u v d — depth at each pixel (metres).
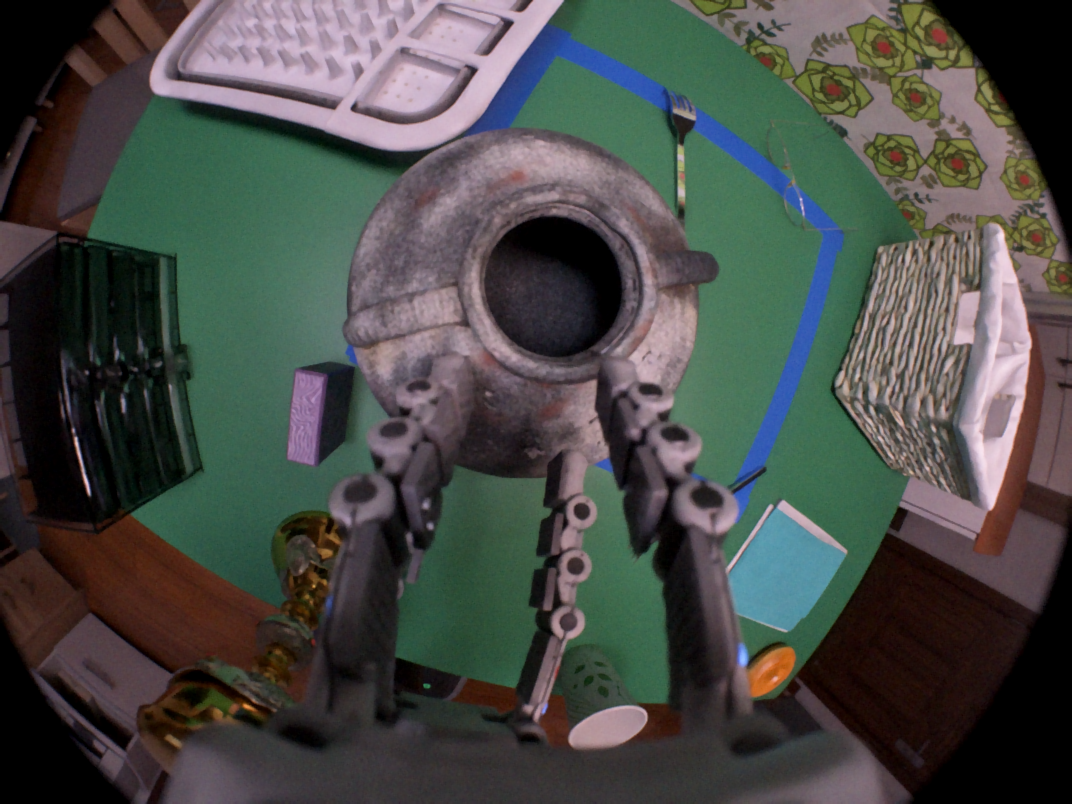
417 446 0.099
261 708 0.127
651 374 0.221
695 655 0.052
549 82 0.298
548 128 0.305
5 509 0.755
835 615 0.468
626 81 0.305
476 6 0.213
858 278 0.375
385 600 0.068
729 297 0.351
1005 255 0.181
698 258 0.184
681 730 1.440
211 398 0.297
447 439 0.110
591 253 0.303
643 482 0.089
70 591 0.817
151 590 0.982
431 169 0.200
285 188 0.281
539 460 0.233
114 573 0.945
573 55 0.295
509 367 0.165
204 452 0.303
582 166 0.198
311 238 0.293
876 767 0.696
